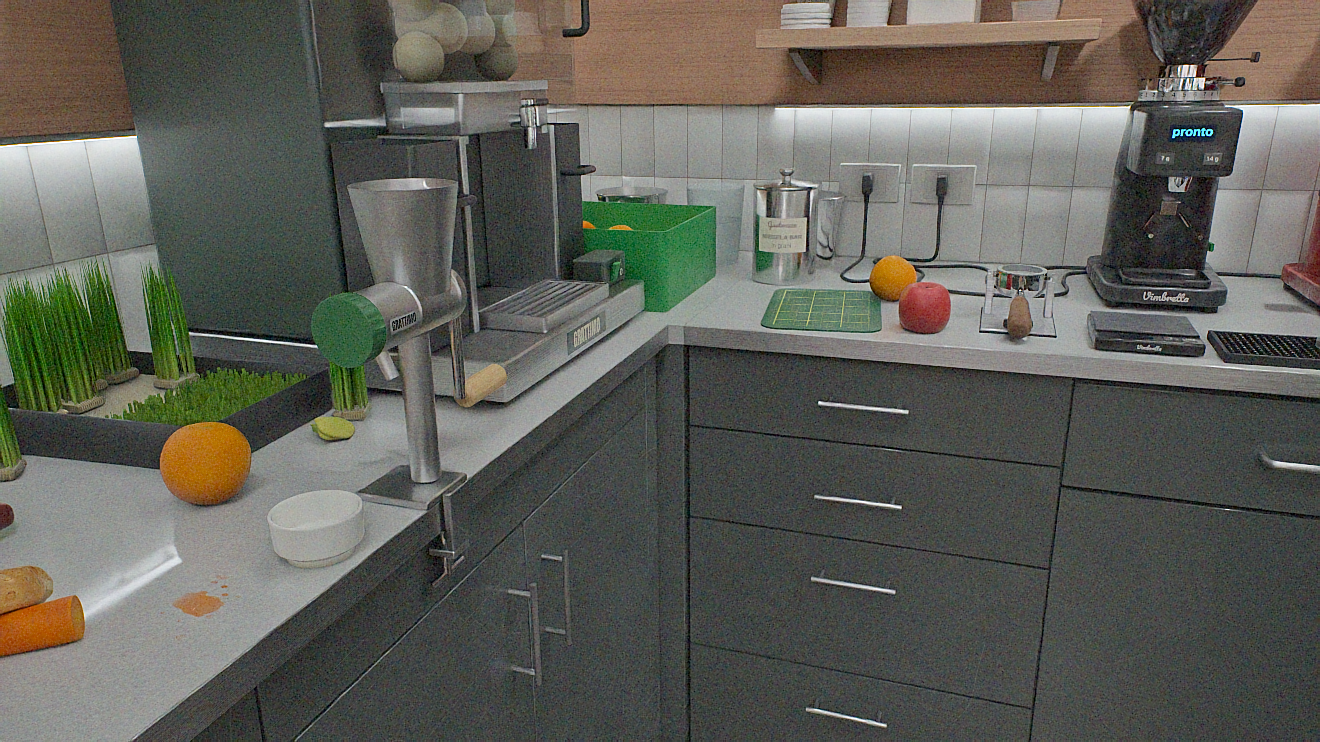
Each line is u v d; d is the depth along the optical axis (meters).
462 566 0.950
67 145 1.157
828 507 1.468
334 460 0.954
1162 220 1.527
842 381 1.400
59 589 0.726
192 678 0.617
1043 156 1.766
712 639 1.611
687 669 1.644
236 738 0.672
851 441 1.423
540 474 1.104
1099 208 1.761
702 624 1.609
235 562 0.760
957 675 1.481
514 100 1.221
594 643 1.323
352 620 0.785
